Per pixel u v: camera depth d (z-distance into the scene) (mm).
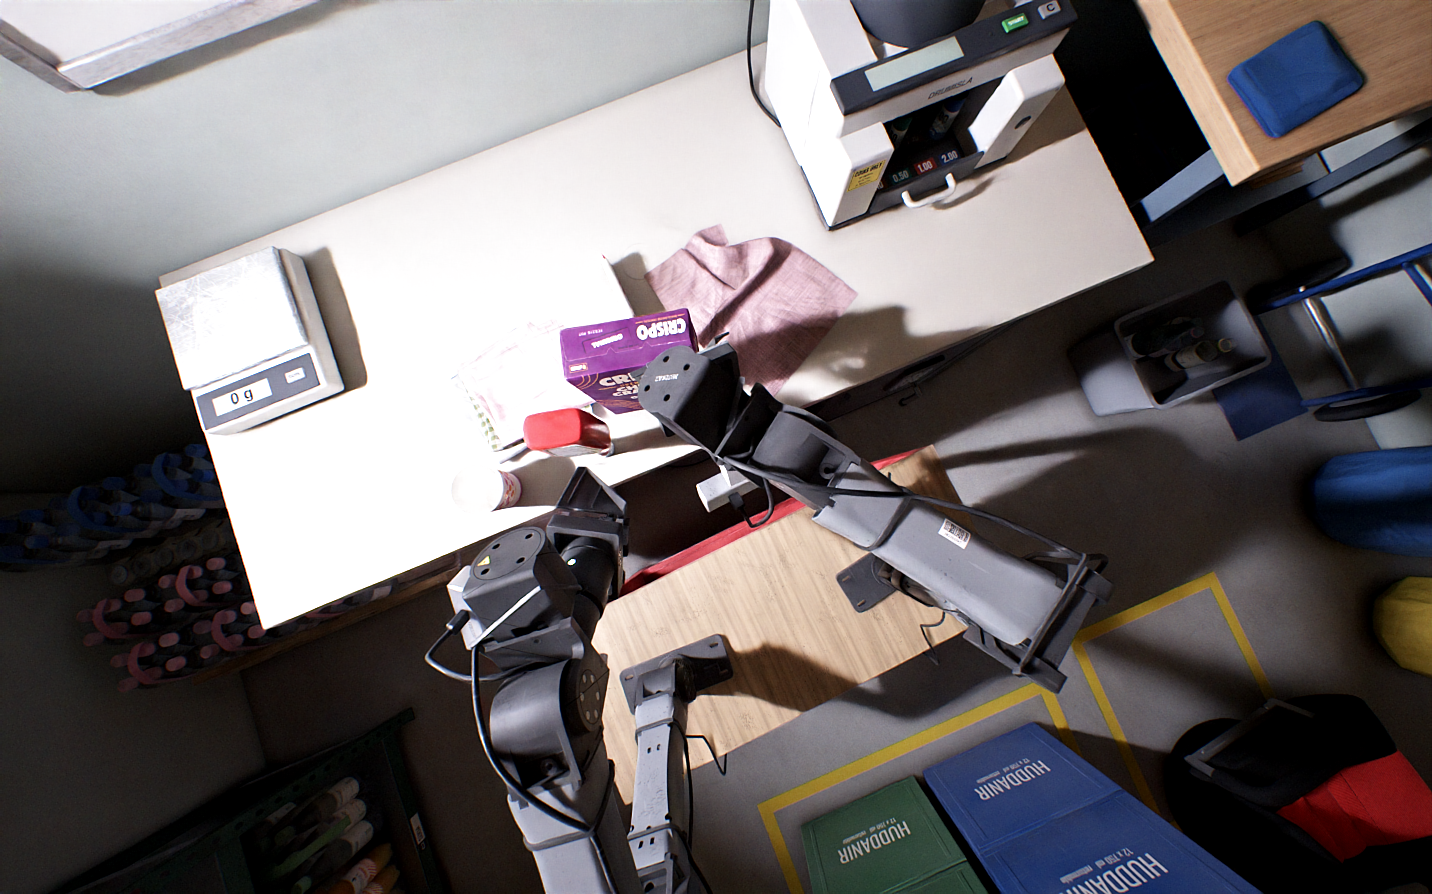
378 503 705
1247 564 1435
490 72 653
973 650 1415
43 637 1073
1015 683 1405
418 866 1243
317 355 684
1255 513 1450
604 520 441
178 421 1107
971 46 559
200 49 514
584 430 507
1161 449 1470
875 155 595
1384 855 1164
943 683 1406
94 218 629
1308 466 1463
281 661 1421
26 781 975
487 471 678
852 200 673
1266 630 1416
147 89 527
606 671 361
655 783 482
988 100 652
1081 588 298
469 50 618
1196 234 1536
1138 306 1514
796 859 1362
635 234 744
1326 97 597
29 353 782
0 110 497
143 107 541
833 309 729
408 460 711
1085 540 1444
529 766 299
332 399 721
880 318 729
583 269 739
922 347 724
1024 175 750
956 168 696
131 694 1175
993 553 310
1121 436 1474
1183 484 1459
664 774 489
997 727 1394
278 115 601
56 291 702
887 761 1385
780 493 1462
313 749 1396
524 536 352
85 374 869
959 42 559
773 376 720
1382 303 1345
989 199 747
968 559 310
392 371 725
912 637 742
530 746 290
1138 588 1430
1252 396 1477
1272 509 1451
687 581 752
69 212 611
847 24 562
